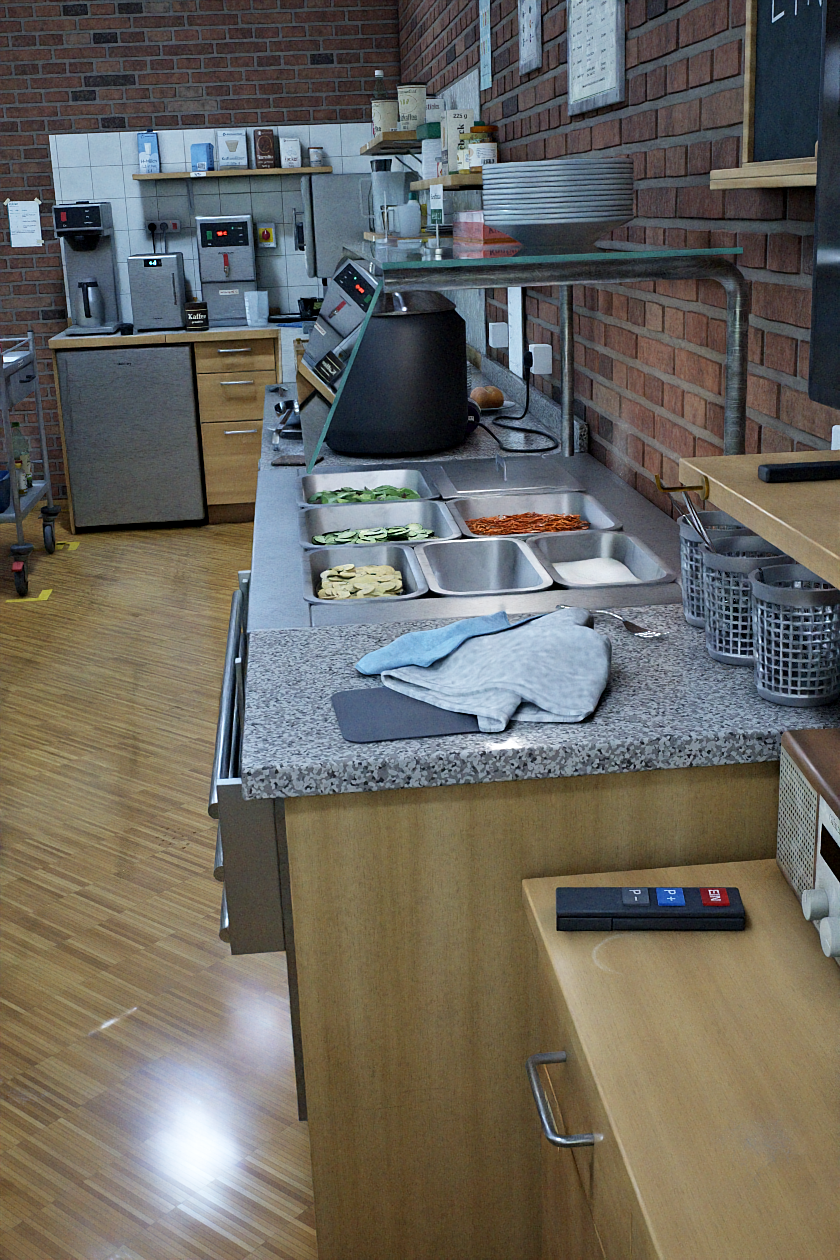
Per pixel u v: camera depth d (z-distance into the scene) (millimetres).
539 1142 1533
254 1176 2149
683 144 2164
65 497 7108
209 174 6442
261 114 6669
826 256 1172
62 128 6602
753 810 1441
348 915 1431
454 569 2229
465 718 1468
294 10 6554
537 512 2553
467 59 4427
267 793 1375
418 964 1455
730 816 1440
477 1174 1538
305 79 6646
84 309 6332
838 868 1169
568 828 1426
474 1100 1509
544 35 3162
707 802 1433
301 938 1433
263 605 1924
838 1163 958
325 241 5466
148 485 6483
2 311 6818
